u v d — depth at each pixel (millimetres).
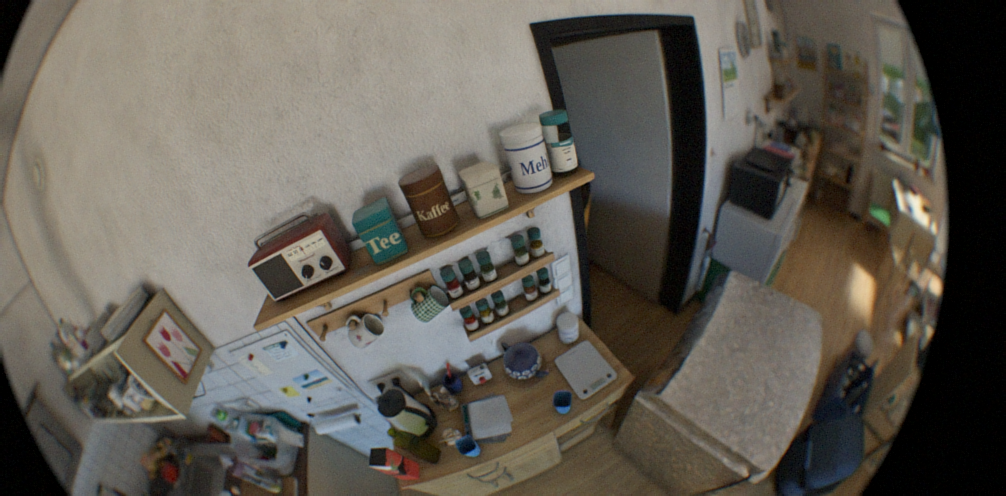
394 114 639
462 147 723
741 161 1104
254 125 534
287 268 549
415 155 694
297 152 597
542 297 925
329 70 549
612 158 1726
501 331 1044
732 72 953
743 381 475
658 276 1721
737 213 1145
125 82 305
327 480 792
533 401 867
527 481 1106
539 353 959
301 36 492
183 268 572
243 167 559
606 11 670
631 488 828
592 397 792
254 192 592
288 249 535
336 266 586
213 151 512
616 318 1909
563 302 1078
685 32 820
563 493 967
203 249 583
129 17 220
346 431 1057
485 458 719
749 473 248
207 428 771
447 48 610
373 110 620
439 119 677
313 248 553
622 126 1507
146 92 359
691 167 1175
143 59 314
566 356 969
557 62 1732
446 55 617
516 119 735
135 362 315
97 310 414
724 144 1136
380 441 1167
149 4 246
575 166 654
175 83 398
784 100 1029
